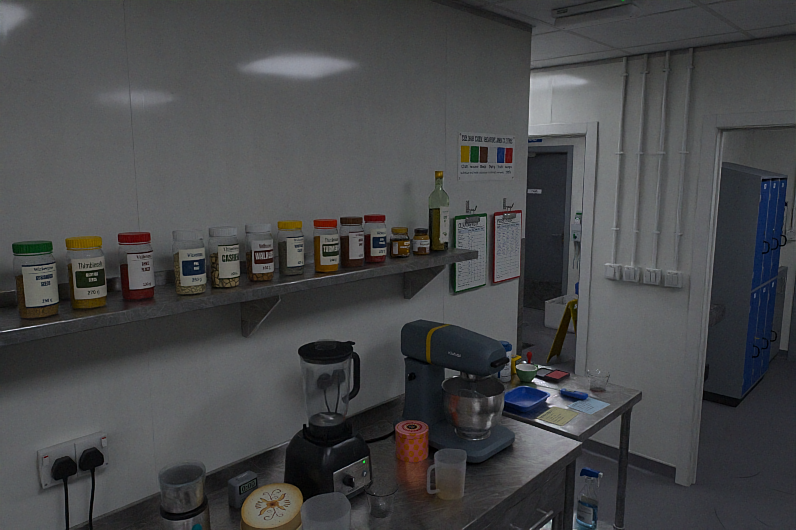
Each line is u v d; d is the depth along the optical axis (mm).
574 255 7093
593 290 3672
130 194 1452
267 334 1794
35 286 1158
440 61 2241
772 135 5551
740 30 2739
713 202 3165
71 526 1433
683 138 3190
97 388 1443
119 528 1505
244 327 1709
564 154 7158
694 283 3243
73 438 1415
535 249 7584
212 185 1609
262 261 1551
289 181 1793
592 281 3670
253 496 1561
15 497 1337
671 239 3313
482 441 1916
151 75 1459
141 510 1542
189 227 1574
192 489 1384
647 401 3513
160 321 1542
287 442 1876
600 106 3510
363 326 2090
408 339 2044
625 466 2499
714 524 3037
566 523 2155
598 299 3656
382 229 1862
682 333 3329
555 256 7397
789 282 5589
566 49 3177
